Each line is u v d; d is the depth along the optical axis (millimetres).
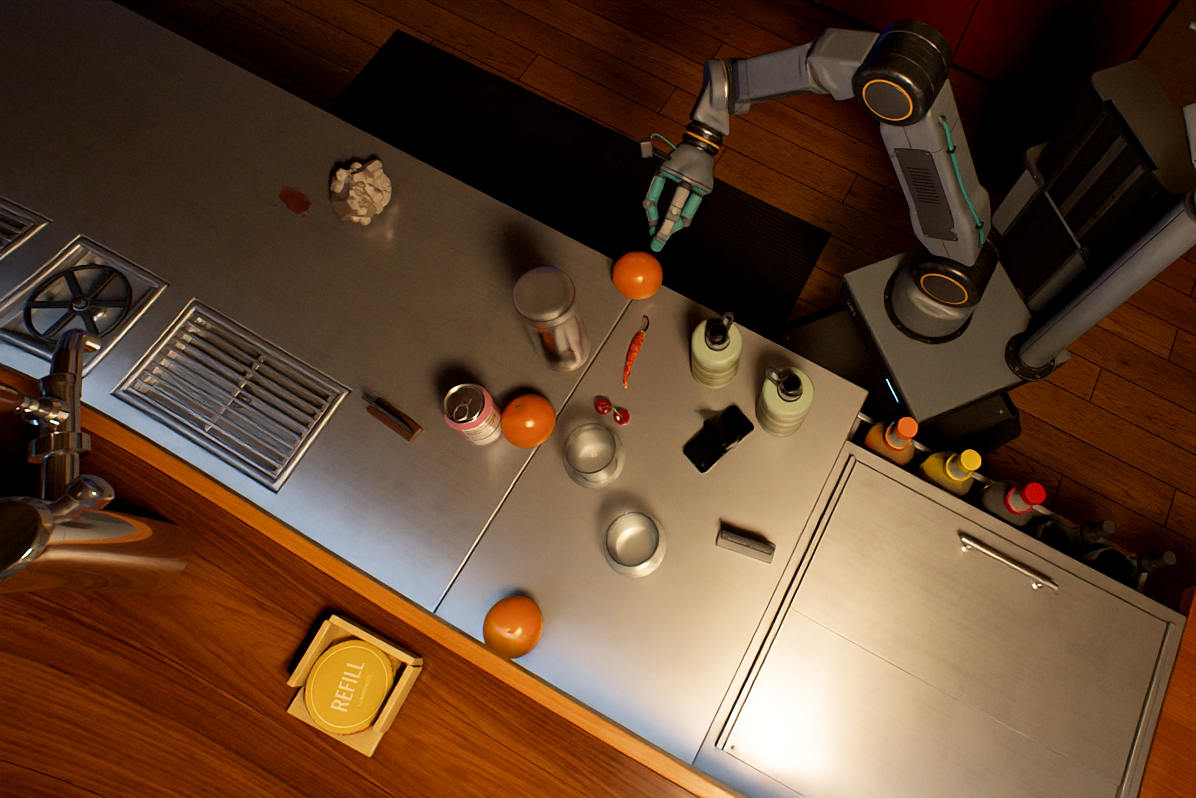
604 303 1302
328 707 875
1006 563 1242
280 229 1311
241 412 1220
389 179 1345
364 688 885
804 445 1236
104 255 1272
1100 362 2304
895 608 1241
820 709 1186
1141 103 1156
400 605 942
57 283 1262
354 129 1391
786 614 1233
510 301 1292
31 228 1281
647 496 1191
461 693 912
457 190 1360
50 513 760
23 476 969
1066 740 1185
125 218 1300
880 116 1065
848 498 1299
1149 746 1200
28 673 898
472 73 2524
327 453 1182
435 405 1220
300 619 928
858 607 1238
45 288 1255
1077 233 1306
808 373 1280
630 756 900
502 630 1043
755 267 2336
